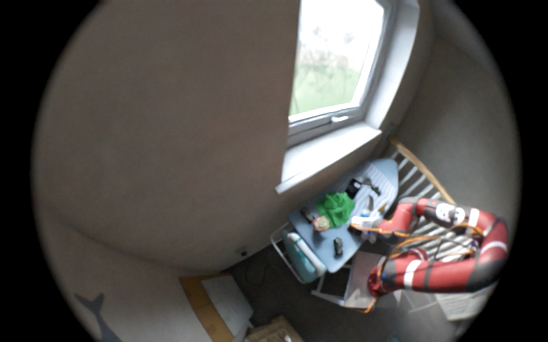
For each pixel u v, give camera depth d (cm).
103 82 6.6
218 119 23.3
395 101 74.5
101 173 12.8
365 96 76.5
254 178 42.7
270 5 11.9
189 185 29.3
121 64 7.2
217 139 26.1
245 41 15.5
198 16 9.2
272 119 30.6
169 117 17.4
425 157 133.5
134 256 30.7
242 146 31.3
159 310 24.1
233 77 19.2
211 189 34.8
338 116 75.2
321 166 61.5
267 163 41.2
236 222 57.5
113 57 5.6
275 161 42.8
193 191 31.3
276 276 117.8
